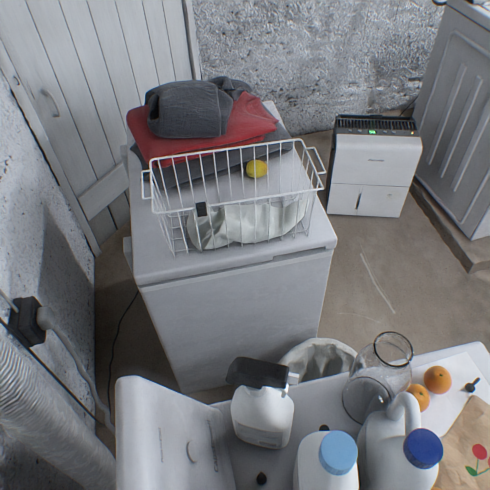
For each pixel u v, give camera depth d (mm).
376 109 2838
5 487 937
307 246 1145
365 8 2317
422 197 2353
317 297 1363
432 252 2174
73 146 1830
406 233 2263
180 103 1254
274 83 2514
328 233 1164
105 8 1696
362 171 2077
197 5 2101
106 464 1118
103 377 1794
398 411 625
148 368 1814
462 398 790
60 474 1250
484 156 1865
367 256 2170
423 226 2291
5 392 677
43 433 812
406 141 1974
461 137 1973
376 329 1901
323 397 800
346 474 490
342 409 784
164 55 2084
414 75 2714
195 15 2129
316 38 2377
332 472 476
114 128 1992
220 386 1731
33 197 1497
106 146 1994
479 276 2069
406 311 1956
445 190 2179
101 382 1780
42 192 1587
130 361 1837
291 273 1228
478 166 1915
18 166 1411
